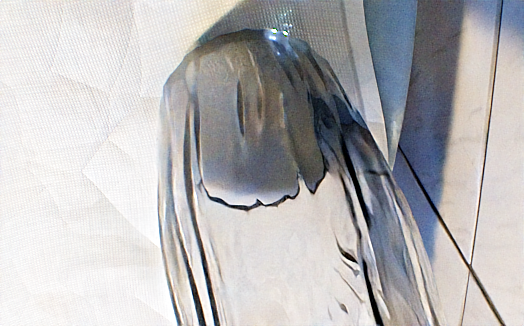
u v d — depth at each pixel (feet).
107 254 0.995
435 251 1.363
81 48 0.826
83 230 0.966
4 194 0.911
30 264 0.979
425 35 1.299
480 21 1.002
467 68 1.082
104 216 0.960
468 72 1.080
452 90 1.170
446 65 1.189
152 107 0.887
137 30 0.828
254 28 0.853
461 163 1.159
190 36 0.845
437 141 1.288
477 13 1.011
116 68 0.849
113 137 0.899
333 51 0.888
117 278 1.020
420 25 1.326
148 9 0.817
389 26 0.891
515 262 0.958
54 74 0.837
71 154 0.900
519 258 0.942
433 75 1.273
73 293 1.020
